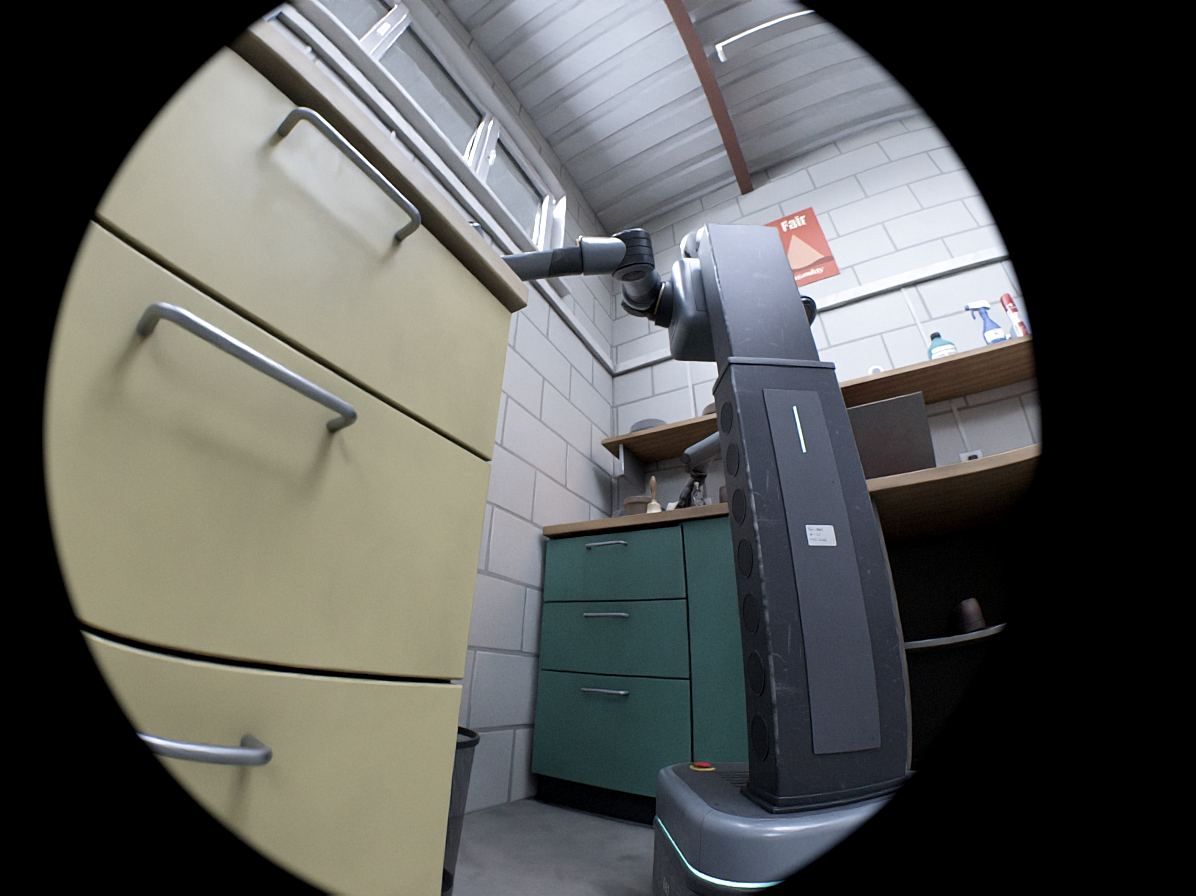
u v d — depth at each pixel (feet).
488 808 3.803
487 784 3.868
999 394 4.698
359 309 1.243
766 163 8.588
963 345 5.203
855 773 1.596
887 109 7.050
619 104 7.906
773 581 2.024
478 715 3.996
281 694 0.844
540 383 6.301
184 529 0.771
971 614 2.908
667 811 2.077
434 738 1.129
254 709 0.792
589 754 3.995
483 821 3.469
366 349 1.236
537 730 4.401
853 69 6.524
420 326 1.439
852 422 4.778
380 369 1.264
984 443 4.644
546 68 7.425
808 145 8.104
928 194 6.257
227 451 0.871
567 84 7.619
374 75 4.523
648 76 7.376
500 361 1.781
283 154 1.109
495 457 5.069
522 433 5.640
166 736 0.638
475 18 6.705
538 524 5.502
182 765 0.640
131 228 0.759
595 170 9.133
